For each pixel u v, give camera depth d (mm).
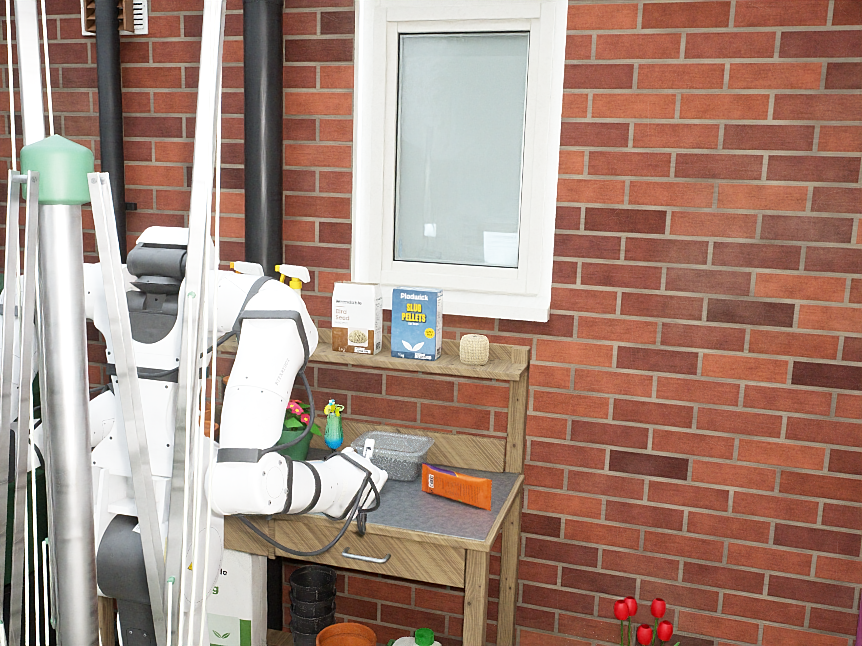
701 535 2244
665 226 2142
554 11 2176
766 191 2059
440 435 2190
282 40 2306
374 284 2187
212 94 794
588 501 2320
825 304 2062
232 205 2491
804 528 2163
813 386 2101
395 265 2435
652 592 2309
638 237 2166
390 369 2429
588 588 2362
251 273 2238
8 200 785
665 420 2222
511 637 2248
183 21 2440
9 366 805
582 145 2169
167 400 1318
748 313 2118
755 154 2053
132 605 1385
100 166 2602
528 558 2400
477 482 1908
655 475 2254
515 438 2153
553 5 2173
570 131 2172
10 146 2688
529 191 2287
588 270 2217
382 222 2414
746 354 2135
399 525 1815
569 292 2241
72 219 816
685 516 2248
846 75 1968
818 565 2168
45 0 2563
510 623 2242
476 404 2369
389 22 2323
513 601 2229
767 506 2181
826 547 2155
